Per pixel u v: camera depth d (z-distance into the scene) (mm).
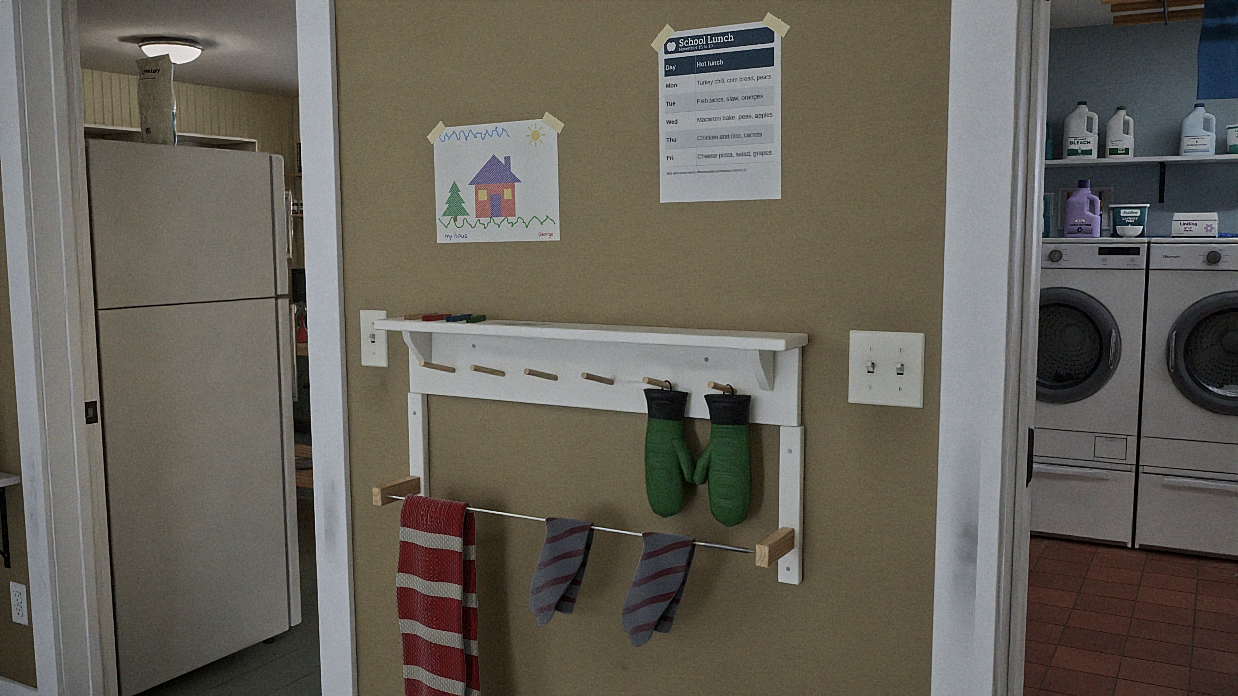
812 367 1701
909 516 1648
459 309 2037
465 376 2021
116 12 4936
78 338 2780
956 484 1590
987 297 1541
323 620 2278
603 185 1855
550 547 1822
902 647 1675
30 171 2657
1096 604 4040
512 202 1951
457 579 1933
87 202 2802
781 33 1670
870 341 1646
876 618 1691
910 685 1674
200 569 3379
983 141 1522
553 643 2007
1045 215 4943
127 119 6882
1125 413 4664
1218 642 3657
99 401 2862
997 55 1501
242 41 5707
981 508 1575
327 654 2282
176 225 3236
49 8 2665
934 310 1598
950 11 1543
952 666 1620
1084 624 3835
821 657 1744
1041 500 4870
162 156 3180
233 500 3480
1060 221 5515
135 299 3126
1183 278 4500
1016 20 1485
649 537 1733
